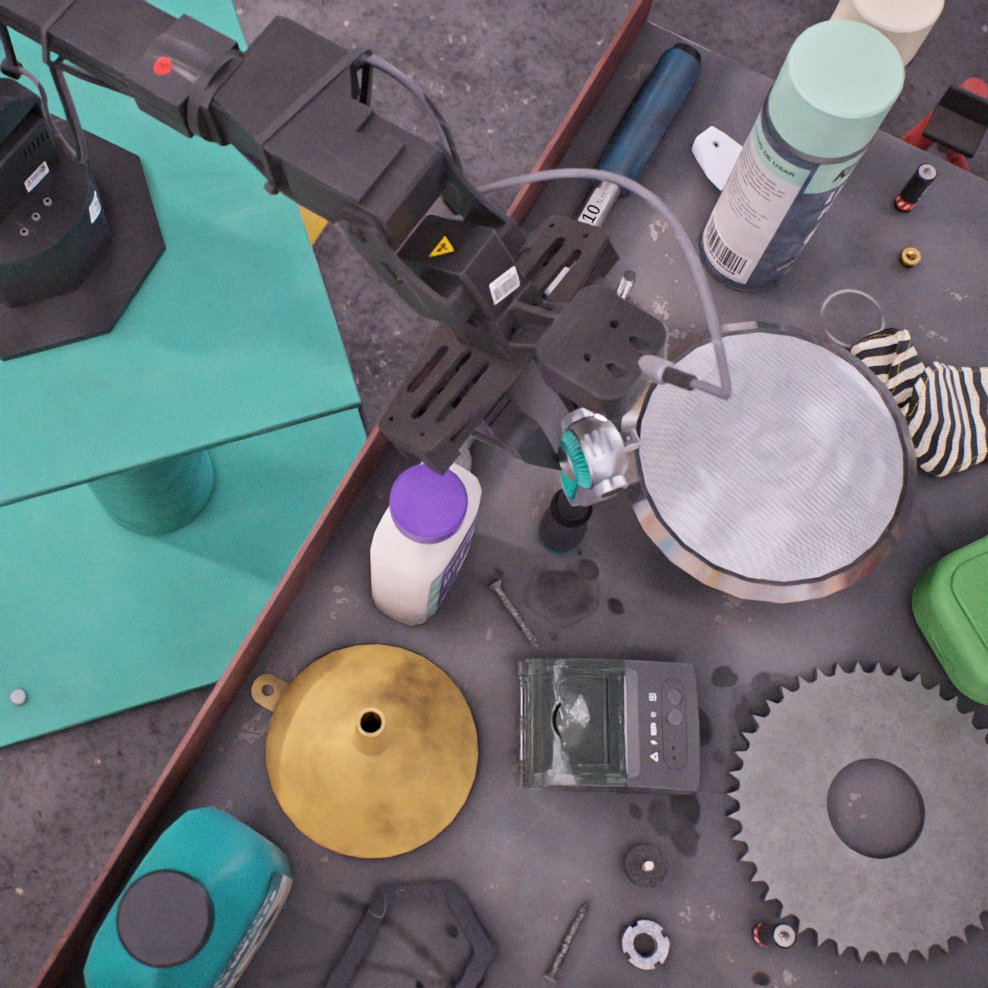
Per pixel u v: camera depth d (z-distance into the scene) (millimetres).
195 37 691
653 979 853
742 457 842
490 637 919
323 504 1813
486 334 694
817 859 871
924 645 924
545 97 2034
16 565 1778
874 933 857
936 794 885
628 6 2089
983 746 896
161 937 635
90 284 1142
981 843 876
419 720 854
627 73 1063
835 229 1023
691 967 855
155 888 642
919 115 2037
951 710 903
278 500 1814
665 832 881
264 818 879
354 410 1856
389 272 672
